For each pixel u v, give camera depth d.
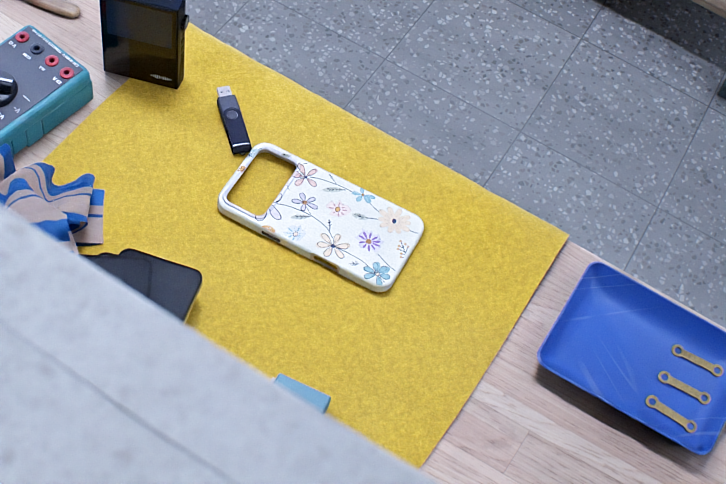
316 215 0.986
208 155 1.038
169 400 0.171
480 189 1.023
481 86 2.218
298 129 1.057
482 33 2.308
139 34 1.039
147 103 1.074
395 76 2.227
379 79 2.221
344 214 0.987
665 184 2.079
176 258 0.969
